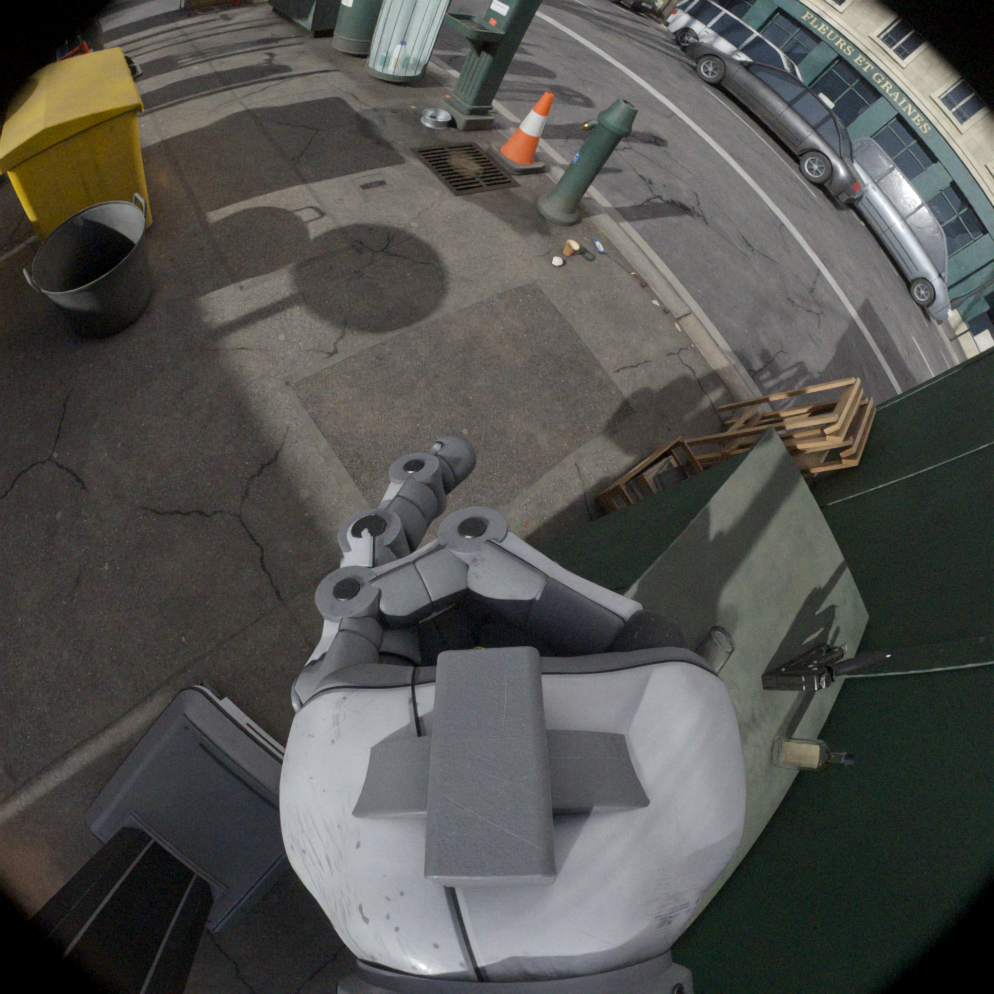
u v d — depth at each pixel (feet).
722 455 5.621
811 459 5.160
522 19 4.745
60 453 3.290
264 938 2.698
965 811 0.795
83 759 2.640
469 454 0.558
